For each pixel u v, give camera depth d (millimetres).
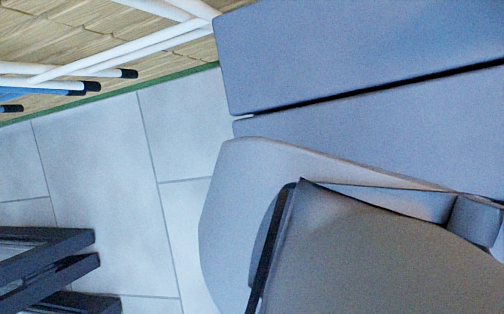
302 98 288
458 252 57
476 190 245
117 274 1252
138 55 573
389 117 261
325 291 53
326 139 284
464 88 238
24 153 1367
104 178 1201
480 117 237
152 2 358
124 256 1221
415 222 75
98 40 586
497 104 232
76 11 453
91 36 552
